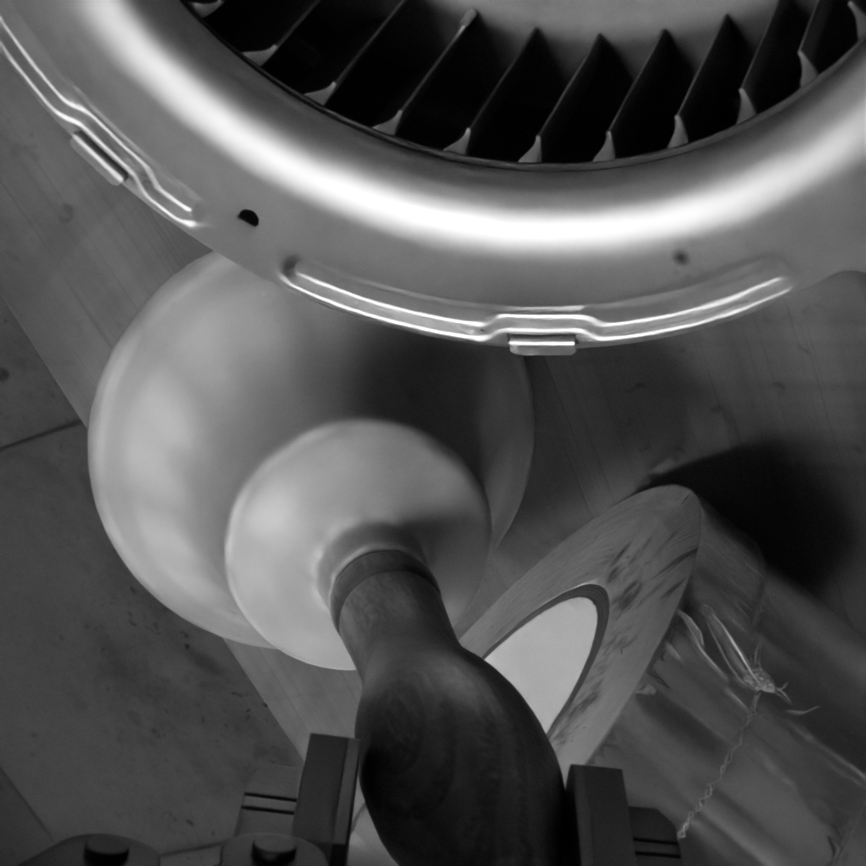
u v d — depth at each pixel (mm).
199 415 379
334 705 523
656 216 336
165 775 1837
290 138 349
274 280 362
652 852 273
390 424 357
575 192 341
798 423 442
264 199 354
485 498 365
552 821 275
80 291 477
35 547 1735
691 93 343
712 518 408
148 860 242
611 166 344
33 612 1776
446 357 390
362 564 340
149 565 404
